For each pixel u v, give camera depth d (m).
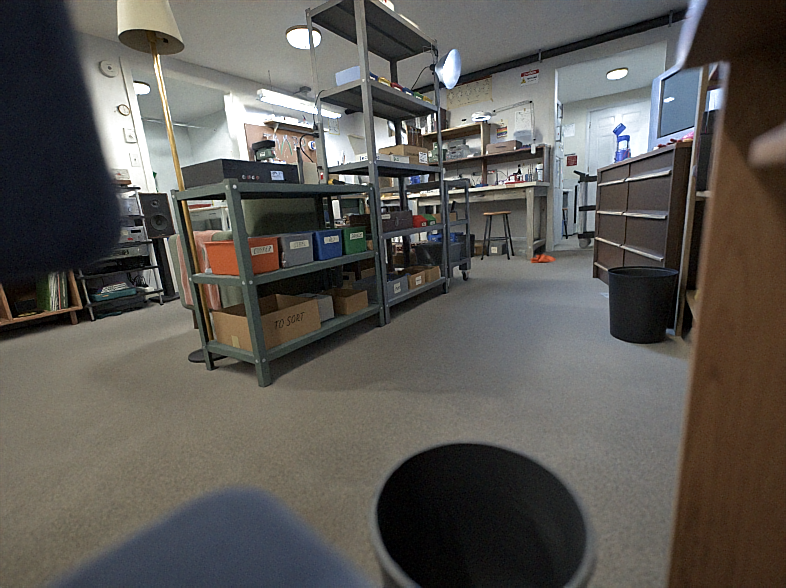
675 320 1.597
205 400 1.313
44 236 0.171
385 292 2.006
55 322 2.707
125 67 3.055
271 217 1.901
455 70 2.319
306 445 1.008
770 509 0.345
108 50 2.961
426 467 0.490
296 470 0.910
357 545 0.691
